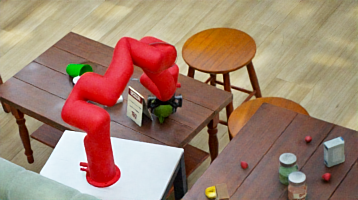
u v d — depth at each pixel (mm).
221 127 4500
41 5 5503
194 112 3916
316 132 3283
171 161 3394
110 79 3191
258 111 3407
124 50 3215
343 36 4878
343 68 4690
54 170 3449
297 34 4947
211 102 3947
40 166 4482
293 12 5095
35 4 5520
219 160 3250
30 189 3076
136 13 5303
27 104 4115
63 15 5394
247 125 3361
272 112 3392
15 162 4529
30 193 3072
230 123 3824
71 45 4391
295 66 4755
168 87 3532
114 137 3873
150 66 3245
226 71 4091
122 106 4012
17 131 4697
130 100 3903
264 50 4888
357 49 4784
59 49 4381
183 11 5251
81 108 3190
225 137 4444
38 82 4220
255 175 3172
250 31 5025
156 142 3814
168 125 3880
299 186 2996
